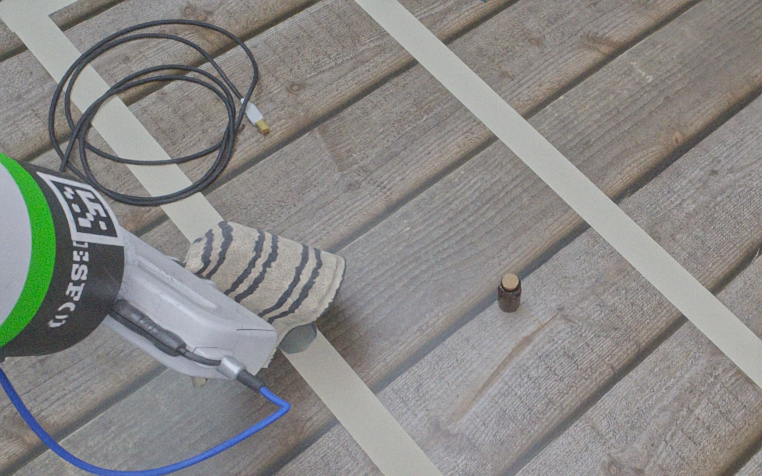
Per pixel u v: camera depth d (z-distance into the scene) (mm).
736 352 747
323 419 688
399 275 754
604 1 928
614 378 726
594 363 731
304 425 685
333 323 727
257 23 872
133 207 762
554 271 769
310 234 765
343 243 764
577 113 854
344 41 871
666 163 835
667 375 732
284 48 860
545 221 792
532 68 876
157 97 819
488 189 803
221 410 685
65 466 654
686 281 775
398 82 853
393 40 877
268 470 666
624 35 908
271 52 856
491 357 725
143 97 818
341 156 806
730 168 839
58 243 349
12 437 661
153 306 416
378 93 844
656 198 815
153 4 872
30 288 334
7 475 648
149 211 762
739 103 878
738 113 872
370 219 777
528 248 778
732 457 703
